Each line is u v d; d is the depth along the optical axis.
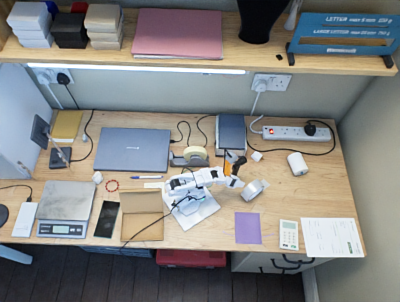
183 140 1.252
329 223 1.085
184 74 1.132
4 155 0.991
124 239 1.047
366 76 1.106
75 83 1.200
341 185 1.160
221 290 1.668
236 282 1.689
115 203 1.104
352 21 0.688
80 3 0.826
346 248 1.042
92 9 0.741
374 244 1.070
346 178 1.175
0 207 1.089
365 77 1.110
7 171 1.171
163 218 1.069
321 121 1.299
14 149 1.046
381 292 1.021
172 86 1.195
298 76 1.119
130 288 1.668
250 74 1.119
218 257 1.577
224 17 0.863
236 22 0.852
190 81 1.165
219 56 0.765
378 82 1.080
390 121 1.006
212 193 1.137
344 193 1.143
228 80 1.152
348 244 1.049
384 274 1.009
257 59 0.781
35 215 1.078
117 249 1.598
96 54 0.783
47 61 0.782
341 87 1.163
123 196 1.036
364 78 1.115
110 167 1.162
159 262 1.568
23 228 1.049
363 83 1.139
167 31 0.809
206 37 0.799
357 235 1.065
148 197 1.042
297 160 1.144
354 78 1.117
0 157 1.201
